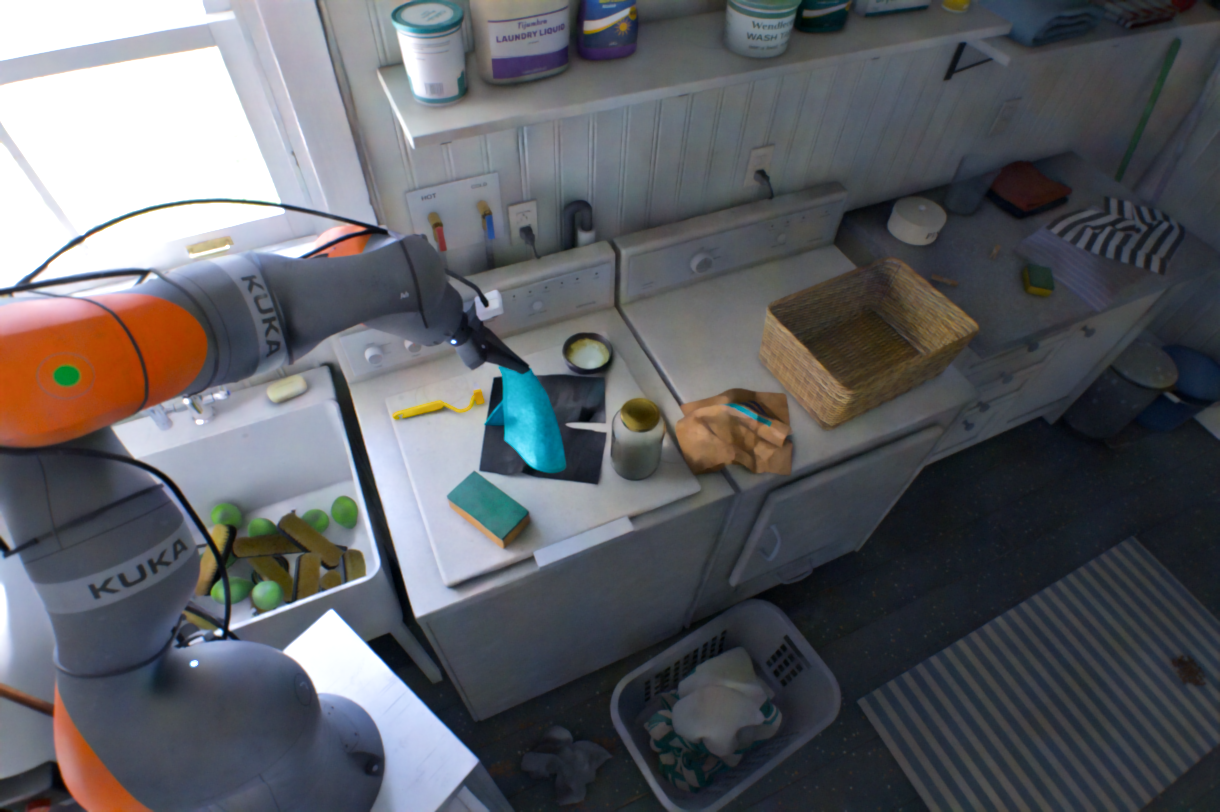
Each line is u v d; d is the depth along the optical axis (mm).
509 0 1029
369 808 989
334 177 1270
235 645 739
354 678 1111
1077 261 1914
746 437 1462
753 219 1713
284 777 769
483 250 1574
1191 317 2653
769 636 1980
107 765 640
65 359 525
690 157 1618
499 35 1066
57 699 639
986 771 1903
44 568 589
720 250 1733
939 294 1554
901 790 1877
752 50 1218
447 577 1247
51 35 1007
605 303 1711
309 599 1273
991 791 1872
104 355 547
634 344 1653
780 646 2120
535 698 2005
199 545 1655
